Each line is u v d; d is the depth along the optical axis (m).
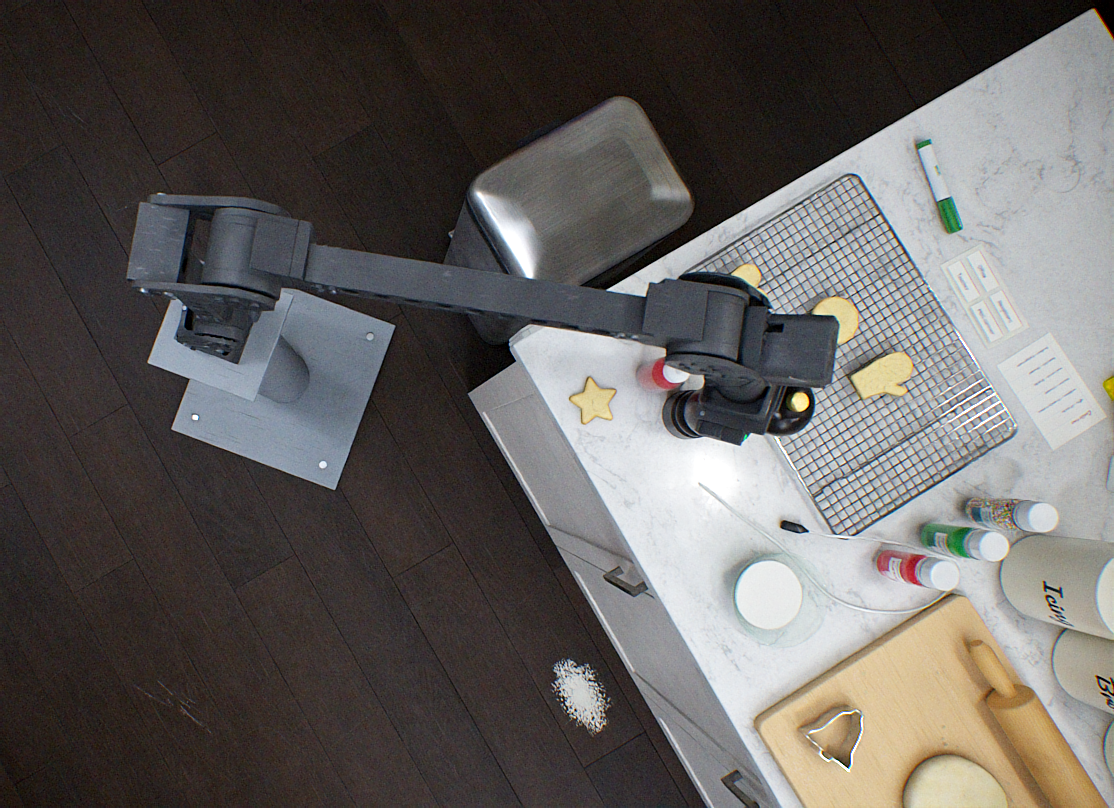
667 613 1.088
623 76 2.049
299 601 1.984
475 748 1.967
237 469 1.999
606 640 1.980
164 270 0.680
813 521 1.085
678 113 2.044
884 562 1.054
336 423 1.993
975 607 1.080
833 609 1.079
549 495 1.625
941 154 1.110
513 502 1.996
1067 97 1.114
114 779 1.962
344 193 2.033
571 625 1.982
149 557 1.989
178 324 1.209
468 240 1.558
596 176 1.378
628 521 1.085
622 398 1.093
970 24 2.057
